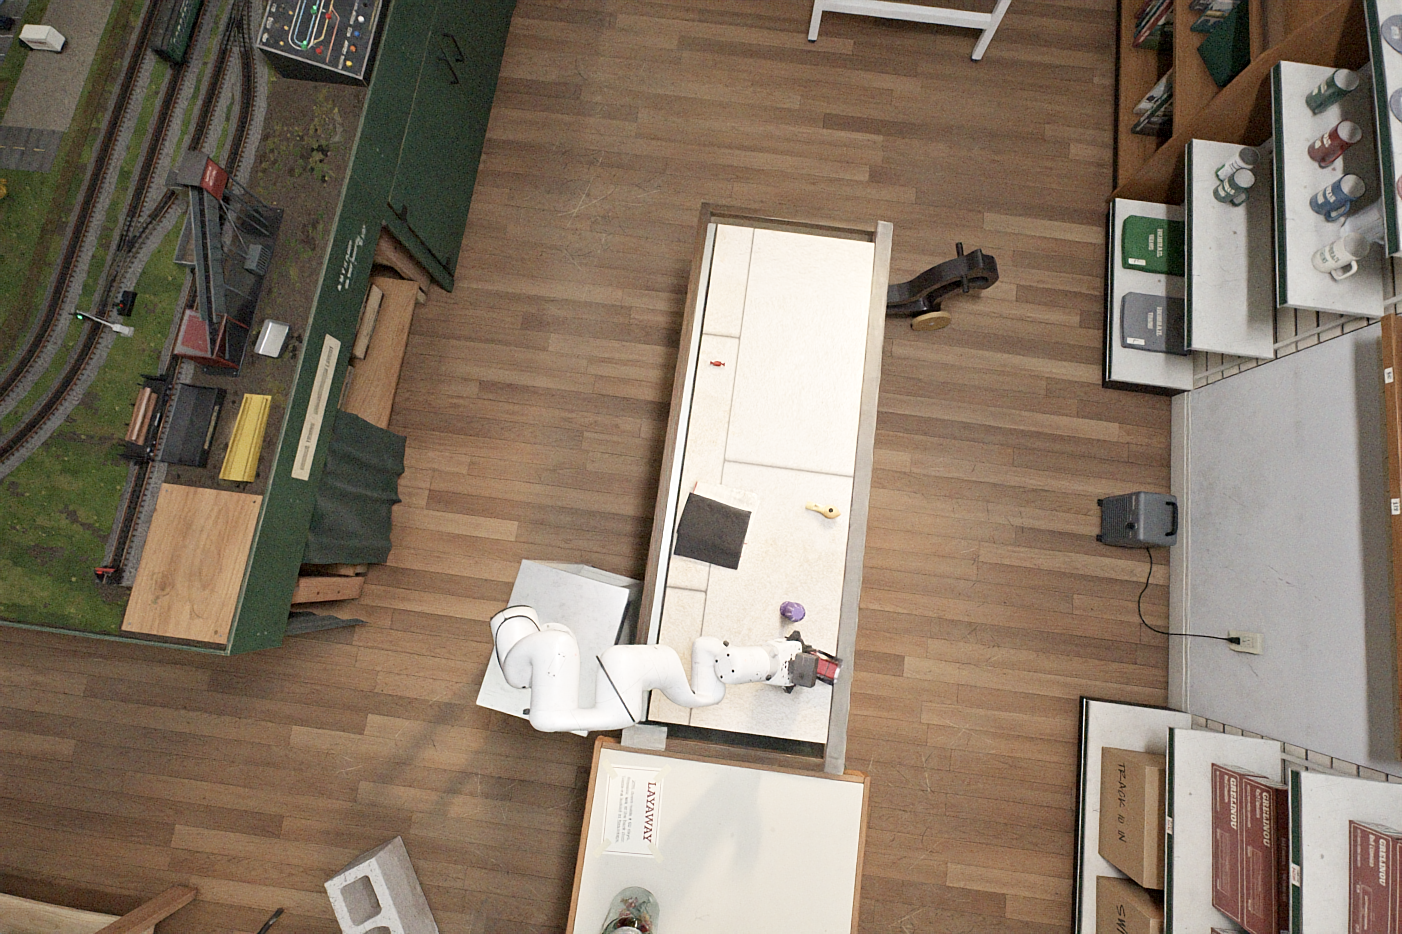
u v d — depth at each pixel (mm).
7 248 1852
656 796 1506
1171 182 2581
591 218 2751
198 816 2354
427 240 2400
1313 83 1892
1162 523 2282
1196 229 2202
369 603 2482
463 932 2290
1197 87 2374
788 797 1506
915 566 2505
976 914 2299
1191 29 2407
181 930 2291
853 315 1671
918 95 2851
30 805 2360
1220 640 2226
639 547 2517
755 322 1668
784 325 1666
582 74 2869
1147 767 2043
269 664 2444
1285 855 1668
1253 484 2171
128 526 1724
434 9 2239
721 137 2815
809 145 2809
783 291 1682
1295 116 1873
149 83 1959
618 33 2905
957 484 2558
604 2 2933
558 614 1643
